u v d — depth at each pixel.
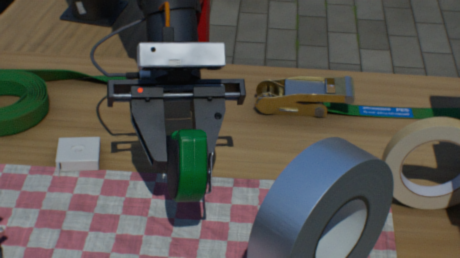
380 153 1.080
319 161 0.794
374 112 1.150
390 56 2.778
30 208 0.975
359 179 0.808
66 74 1.183
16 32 1.408
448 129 0.931
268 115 1.141
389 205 0.883
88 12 1.427
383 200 0.867
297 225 0.769
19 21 1.438
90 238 0.938
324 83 1.147
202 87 0.943
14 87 1.150
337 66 2.718
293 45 2.816
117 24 1.440
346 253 0.863
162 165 0.918
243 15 2.973
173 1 0.962
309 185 0.778
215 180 1.025
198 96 0.938
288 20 2.953
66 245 0.927
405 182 0.980
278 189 0.788
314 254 0.808
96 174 1.027
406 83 1.215
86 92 1.172
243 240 0.943
